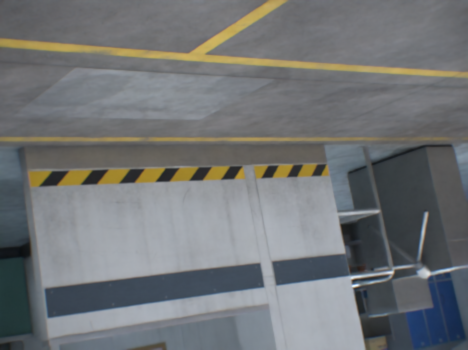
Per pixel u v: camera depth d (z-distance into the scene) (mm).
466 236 6827
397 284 7108
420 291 7247
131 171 5122
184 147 5395
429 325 11703
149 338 6627
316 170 6027
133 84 3984
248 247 5494
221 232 5398
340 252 5958
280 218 5717
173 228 5194
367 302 11710
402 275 7039
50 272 4657
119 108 4334
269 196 5710
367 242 7337
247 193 5605
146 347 6654
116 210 4993
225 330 5845
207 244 5311
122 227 4988
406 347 11492
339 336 5753
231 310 5285
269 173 5762
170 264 5115
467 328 12237
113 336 7071
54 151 4854
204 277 5230
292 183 5862
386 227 7162
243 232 5502
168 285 5065
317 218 5914
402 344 11546
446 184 6852
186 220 5265
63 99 4032
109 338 7125
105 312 4787
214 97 4432
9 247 8436
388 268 6293
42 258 4651
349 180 7489
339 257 5935
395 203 7077
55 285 4655
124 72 3792
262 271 5514
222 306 5258
